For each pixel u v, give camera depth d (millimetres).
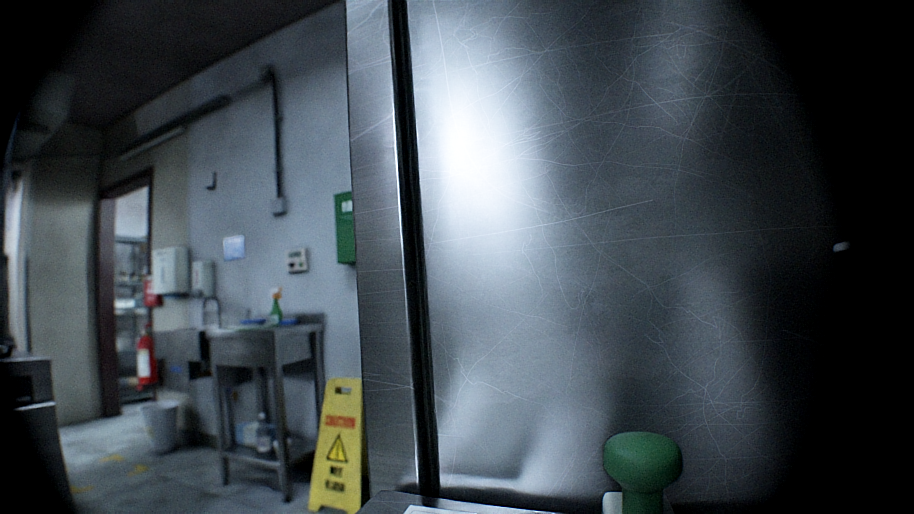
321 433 1798
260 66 2417
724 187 204
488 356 258
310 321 2173
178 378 2120
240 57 2583
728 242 202
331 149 2195
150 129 3029
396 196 292
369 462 292
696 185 211
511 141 258
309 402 2185
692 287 210
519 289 251
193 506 1714
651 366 217
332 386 1854
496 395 254
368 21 310
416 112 288
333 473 1707
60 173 3027
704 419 203
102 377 3218
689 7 211
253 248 2419
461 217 270
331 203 2178
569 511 231
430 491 283
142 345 2670
